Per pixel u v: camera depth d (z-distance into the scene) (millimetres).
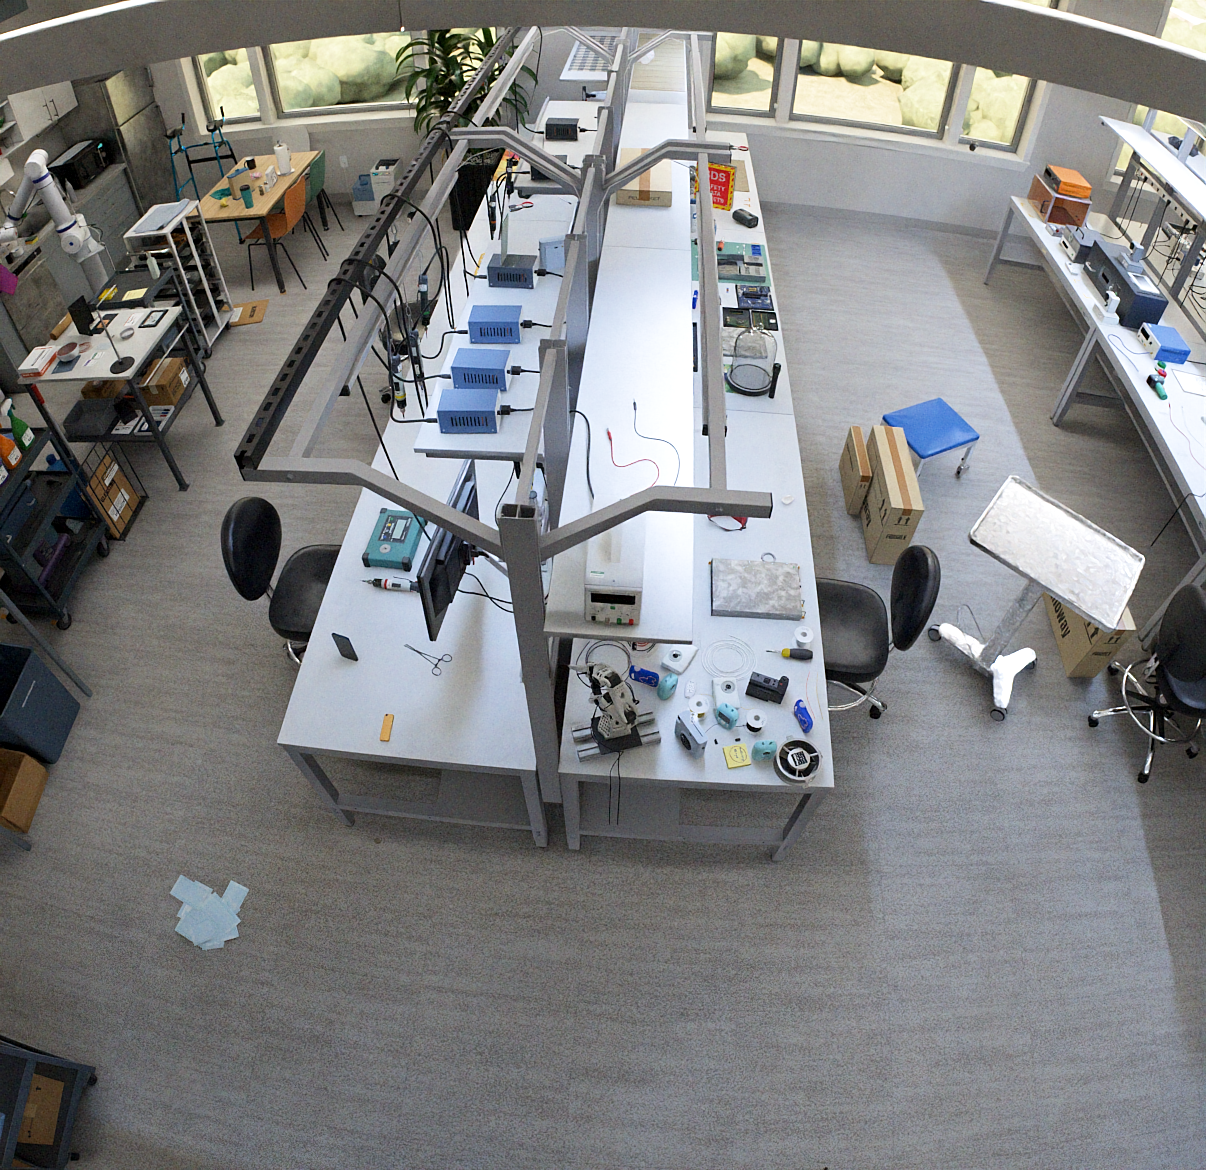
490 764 2502
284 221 5647
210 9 802
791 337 5355
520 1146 2417
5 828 3061
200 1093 2452
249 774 3314
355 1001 2730
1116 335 4167
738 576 2928
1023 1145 2331
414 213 2398
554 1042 2663
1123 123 4654
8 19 4460
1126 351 4064
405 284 5784
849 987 2774
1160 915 2854
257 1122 2408
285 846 3115
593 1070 2598
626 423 2302
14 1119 1866
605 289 2764
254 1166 2302
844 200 6443
